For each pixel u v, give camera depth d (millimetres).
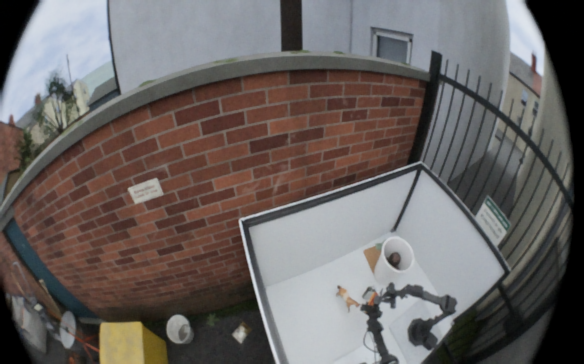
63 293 952
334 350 984
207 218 1126
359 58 856
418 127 1364
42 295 692
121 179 769
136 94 591
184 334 1607
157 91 630
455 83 876
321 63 819
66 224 676
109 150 664
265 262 1155
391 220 1511
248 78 779
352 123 1117
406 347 881
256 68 743
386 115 1177
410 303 1118
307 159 1152
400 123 1271
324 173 1267
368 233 1455
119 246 966
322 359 950
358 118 1111
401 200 1385
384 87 1039
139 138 717
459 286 886
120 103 572
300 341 1050
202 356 1465
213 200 1071
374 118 1155
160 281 1296
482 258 697
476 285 723
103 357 800
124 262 1052
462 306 827
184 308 1646
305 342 1043
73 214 685
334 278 1364
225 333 1677
